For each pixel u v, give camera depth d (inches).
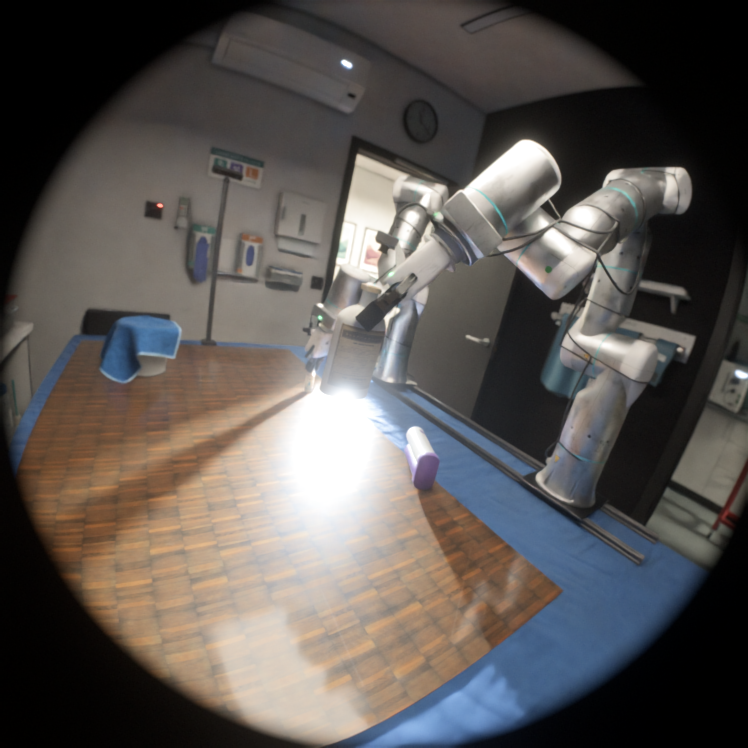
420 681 14.41
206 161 67.15
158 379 39.64
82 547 16.23
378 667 14.78
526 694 14.19
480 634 17.51
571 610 20.02
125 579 15.54
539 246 20.85
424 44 71.23
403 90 83.28
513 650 16.80
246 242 74.95
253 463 28.60
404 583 20.17
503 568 22.89
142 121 57.83
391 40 72.01
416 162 92.87
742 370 96.94
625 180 22.58
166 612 14.66
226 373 46.59
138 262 67.04
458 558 23.12
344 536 22.99
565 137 77.62
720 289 52.28
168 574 16.76
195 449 28.41
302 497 25.92
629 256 27.60
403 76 81.80
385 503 27.45
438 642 16.66
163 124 60.19
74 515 18.08
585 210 21.47
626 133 65.00
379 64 77.59
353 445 35.37
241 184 72.37
